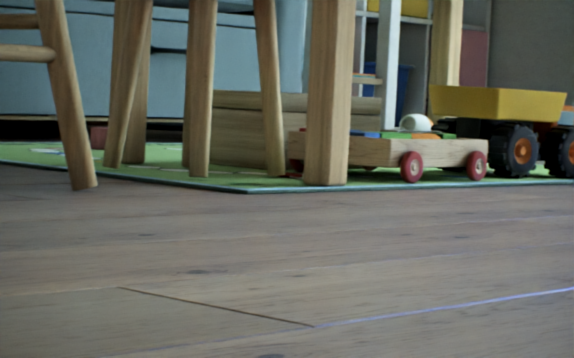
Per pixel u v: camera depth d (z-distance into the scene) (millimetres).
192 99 1900
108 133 1993
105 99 2936
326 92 1893
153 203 1578
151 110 3037
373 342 778
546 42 4686
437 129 2439
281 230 1358
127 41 1981
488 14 4784
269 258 1132
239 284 975
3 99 2736
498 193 2048
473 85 4725
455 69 2794
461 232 1431
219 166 2234
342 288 982
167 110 3073
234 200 1678
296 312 867
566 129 2411
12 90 2751
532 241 1376
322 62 1897
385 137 2117
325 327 820
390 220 1525
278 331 798
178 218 1423
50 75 1663
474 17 4809
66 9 2836
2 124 3722
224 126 2267
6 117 2776
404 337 799
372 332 810
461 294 981
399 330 822
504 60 4798
